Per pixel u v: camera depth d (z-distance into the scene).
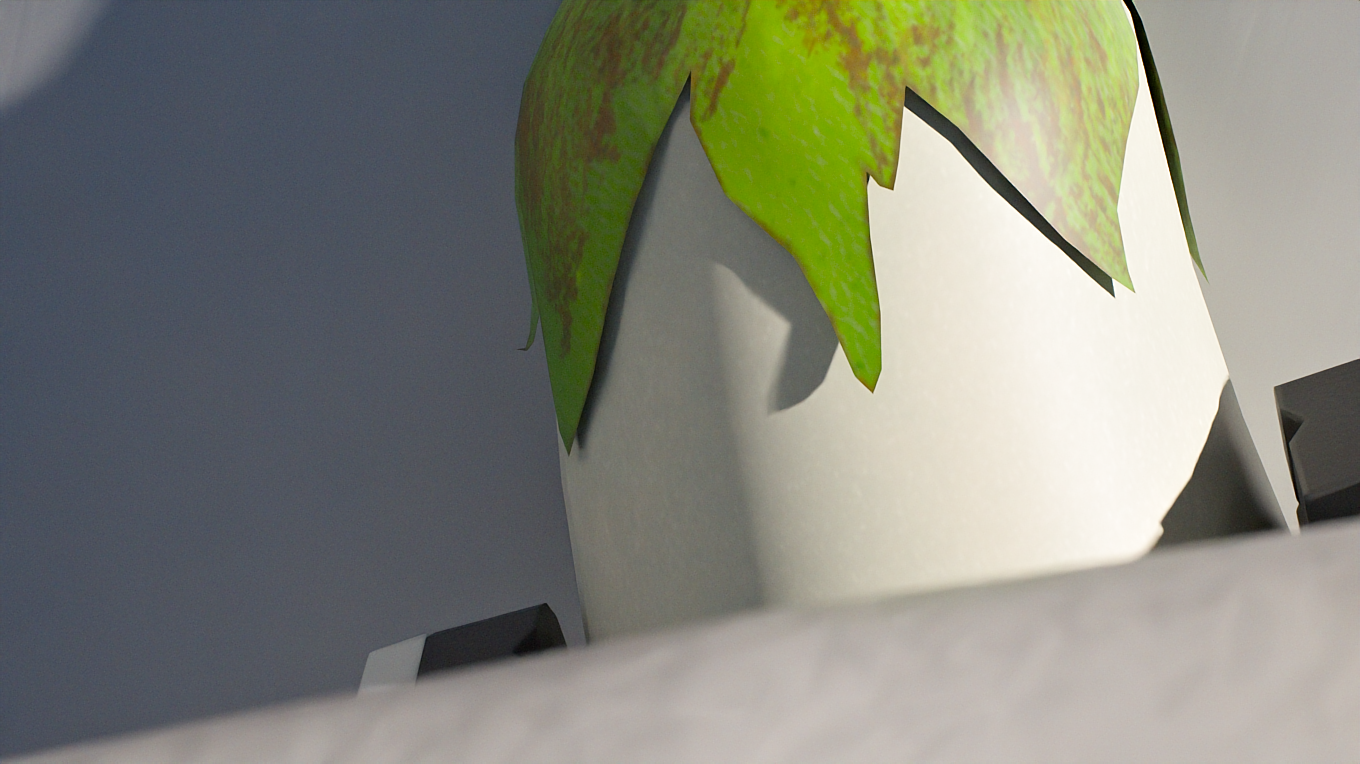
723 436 0.176
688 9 0.177
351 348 0.231
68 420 0.236
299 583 0.237
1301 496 0.174
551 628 0.196
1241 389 0.224
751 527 0.175
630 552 0.183
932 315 0.173
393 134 0.227
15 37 0.229
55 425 0.236
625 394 0.182
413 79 0.226
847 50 0.173
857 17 0.173
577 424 0.186
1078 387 0.175
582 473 0.188
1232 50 0.218
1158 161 0.188
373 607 0.236
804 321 0.174
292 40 0.226
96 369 0.234
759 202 0.174
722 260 0.176
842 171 0.172
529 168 0.188
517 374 0.230
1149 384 0.178
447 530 0.234
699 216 0.176
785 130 0.173
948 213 0.173
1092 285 0.177
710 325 0.176
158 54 0.228
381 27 0.225
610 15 0.182
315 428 0.233
